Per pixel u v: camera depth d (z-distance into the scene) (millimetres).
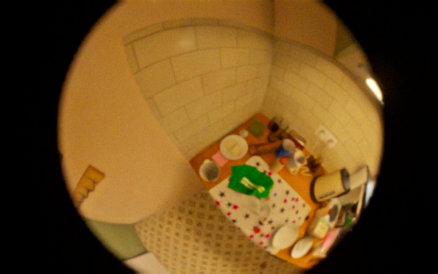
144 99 180
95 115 83
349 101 113
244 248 503
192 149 435
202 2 78
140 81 144
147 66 135
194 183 782
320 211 158
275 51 330
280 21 178
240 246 535
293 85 368
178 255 367
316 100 290
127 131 183
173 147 352
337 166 234
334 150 256
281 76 399
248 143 521
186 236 637
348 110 132
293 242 111
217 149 508
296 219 209
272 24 211
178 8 70
